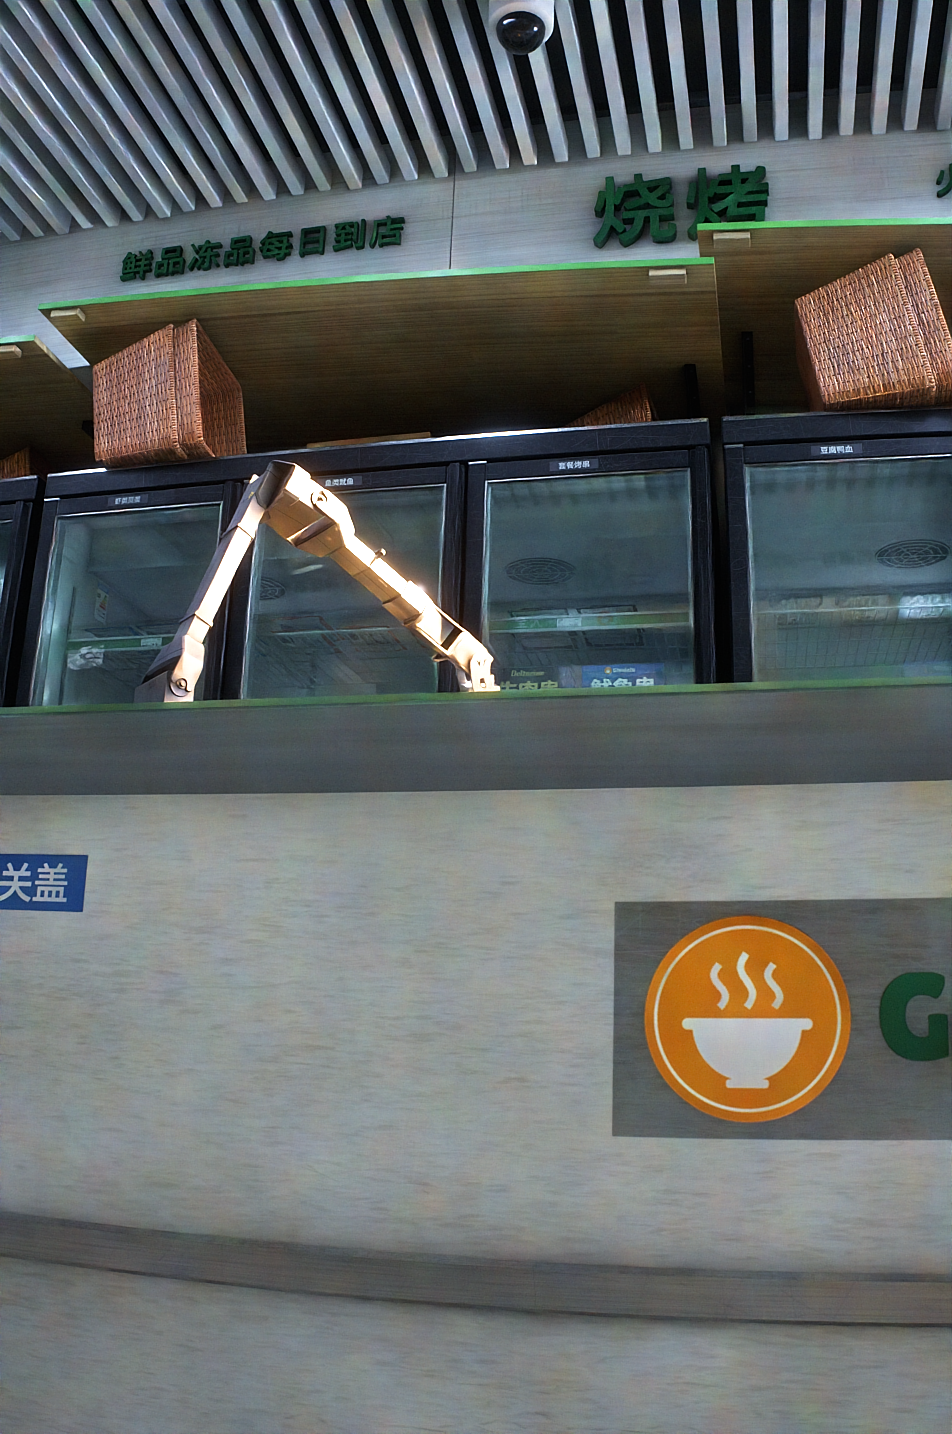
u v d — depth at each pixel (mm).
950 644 3146
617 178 3517
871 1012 811
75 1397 849
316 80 3251
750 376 3645
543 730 885
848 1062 805
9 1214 897
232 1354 836
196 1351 842
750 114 3287
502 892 889
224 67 3167
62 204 3816
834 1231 777
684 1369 772
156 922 940
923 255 2996
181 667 1332
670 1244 797
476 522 3055
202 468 3279
